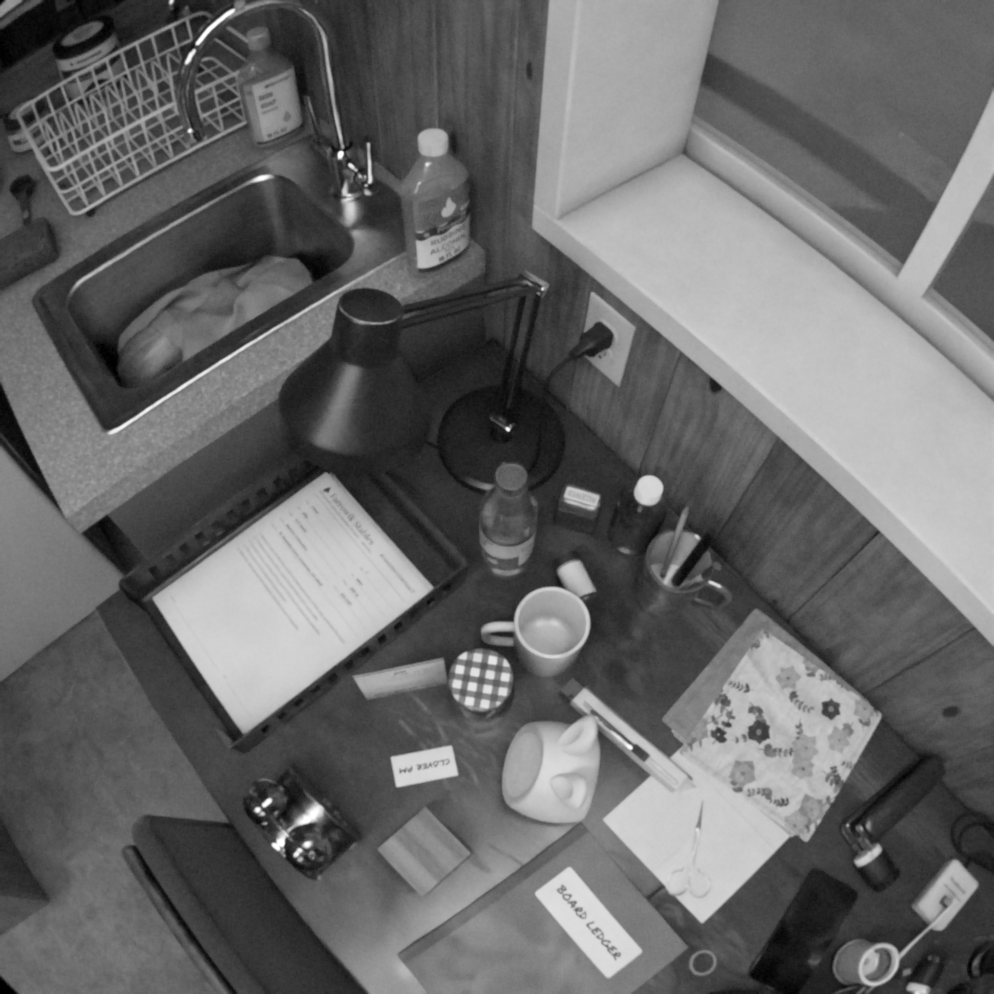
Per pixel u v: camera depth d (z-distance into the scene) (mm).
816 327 792
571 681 898
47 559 1406
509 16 688
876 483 705
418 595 944
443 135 829
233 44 1249
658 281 811
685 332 790
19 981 1212
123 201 1057
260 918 725
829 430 731
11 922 1269
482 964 741
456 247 970
